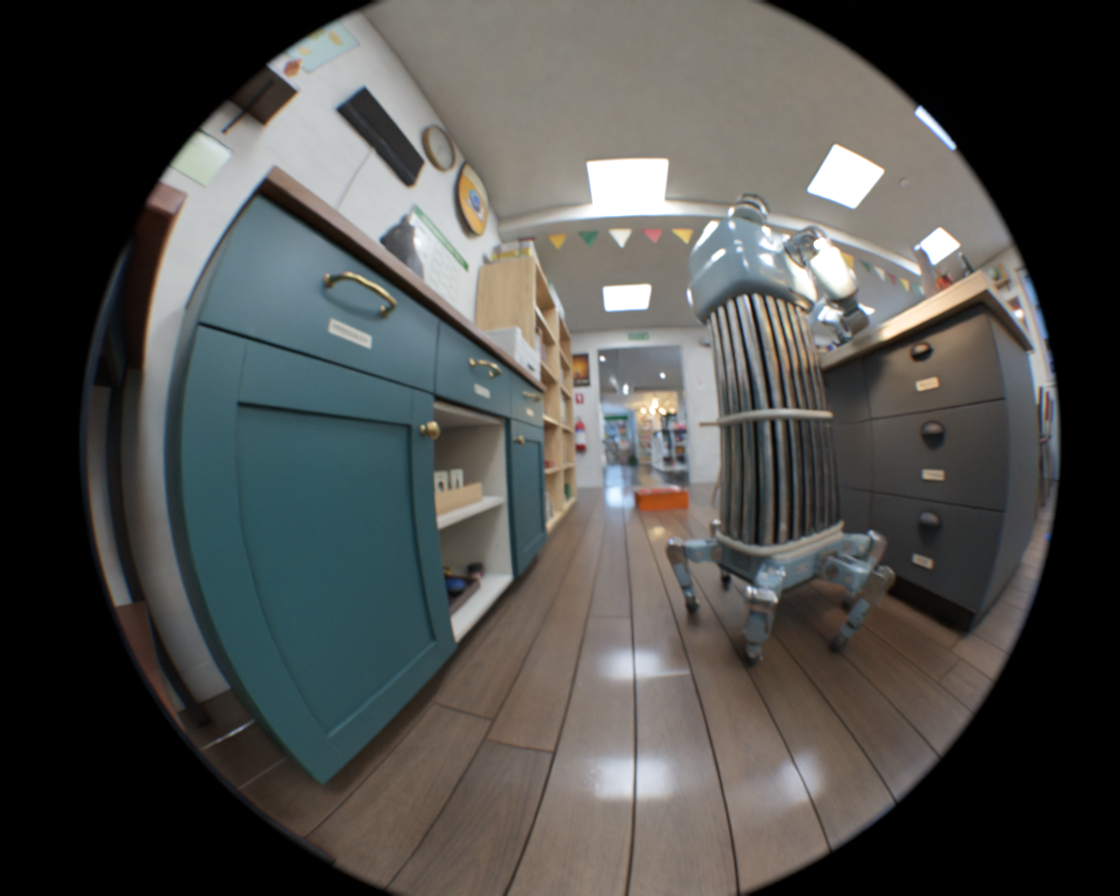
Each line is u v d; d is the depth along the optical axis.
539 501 1.368
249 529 0.176
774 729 0.264
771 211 1.556
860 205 1.010
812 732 0.210
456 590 0.772
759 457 0.606
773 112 0.610
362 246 0.297
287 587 0.209
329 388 0.301
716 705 0.383
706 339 4.091
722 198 1.578
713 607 0.795
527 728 0.377
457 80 0.589
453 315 0.585
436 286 1.210
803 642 0.487
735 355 0.640
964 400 0.239
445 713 0.390
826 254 0.473
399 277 0.400
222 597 0.114
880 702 0.169
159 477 0.154
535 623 0.799
